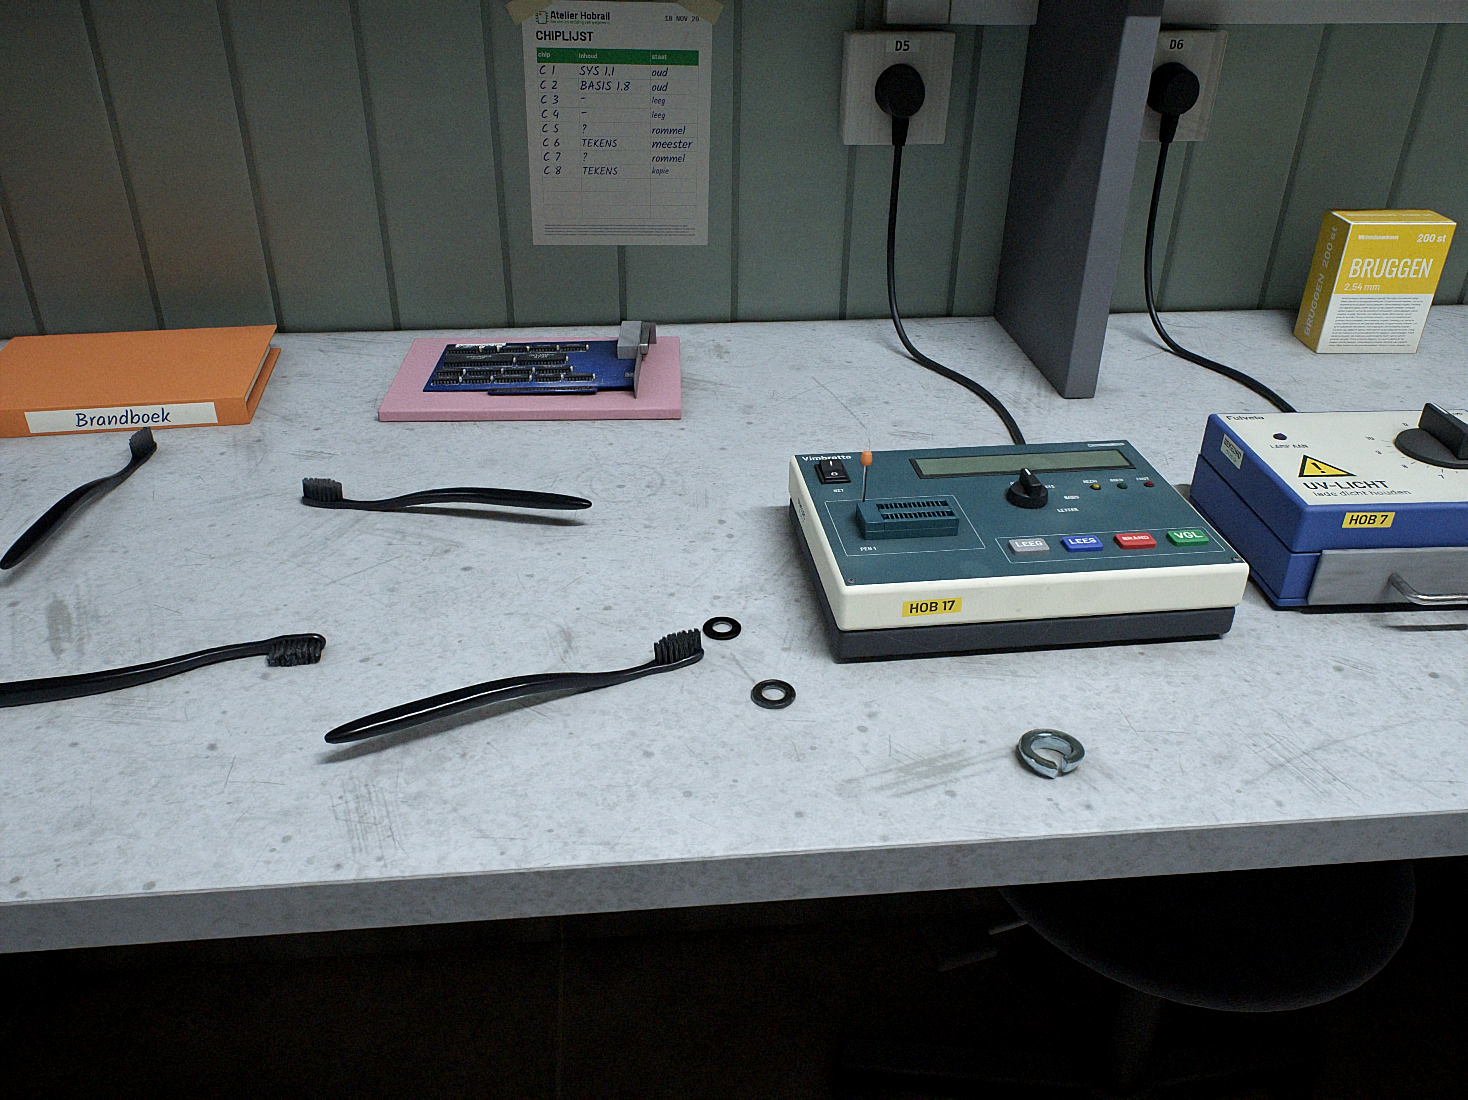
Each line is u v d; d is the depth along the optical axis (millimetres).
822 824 514
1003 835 510
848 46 924
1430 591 653
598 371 917
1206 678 608
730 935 1429
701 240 1025
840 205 1023
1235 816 521
